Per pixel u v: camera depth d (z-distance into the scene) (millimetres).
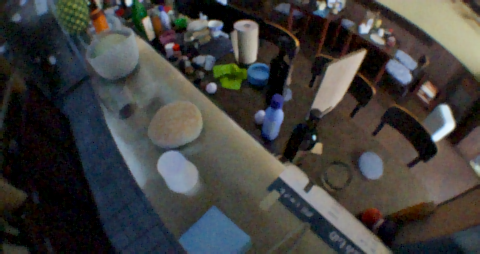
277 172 392
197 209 351
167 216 341
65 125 1808
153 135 401
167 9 1356
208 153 419
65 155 1435
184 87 531
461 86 1391
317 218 330
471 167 1380
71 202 1110
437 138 1608
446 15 1170
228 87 906
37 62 1574
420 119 1916
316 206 343
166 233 1351
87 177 1589
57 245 642
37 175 814
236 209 351
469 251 162
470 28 933
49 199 871
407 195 578
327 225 320
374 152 701
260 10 3382
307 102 853
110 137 1858
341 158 696
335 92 691
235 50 929
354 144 727
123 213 1421
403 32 1869
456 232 212
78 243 849
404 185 604
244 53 947
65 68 1991
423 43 1694
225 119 468
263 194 367
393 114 875
